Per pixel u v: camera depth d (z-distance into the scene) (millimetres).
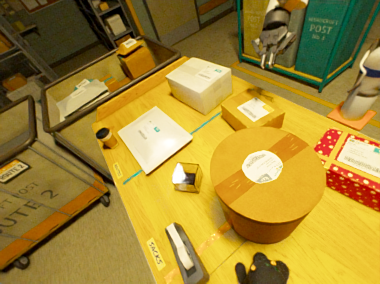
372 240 435
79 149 1195
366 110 775
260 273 340
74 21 4313
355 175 453
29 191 1162
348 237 449
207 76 808
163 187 669
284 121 718
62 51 4496
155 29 3207
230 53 2817
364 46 2137
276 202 323
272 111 651
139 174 734
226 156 408
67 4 4087
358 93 734
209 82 776
